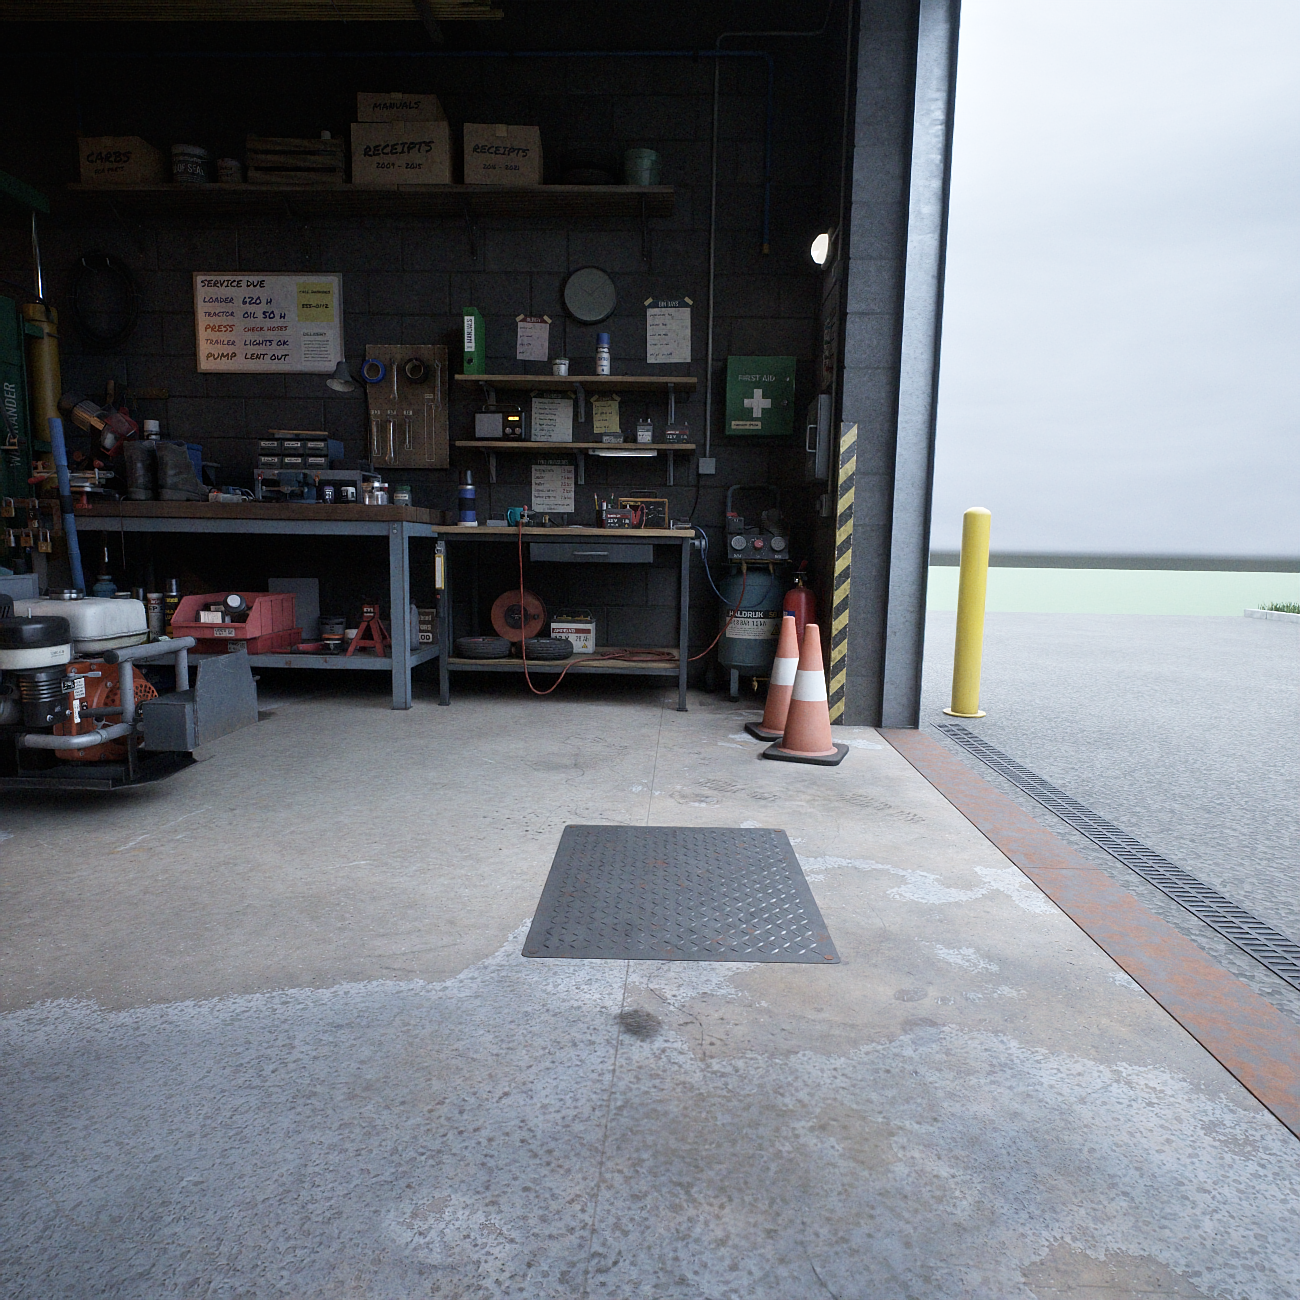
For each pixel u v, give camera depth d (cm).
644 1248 86.2
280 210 399.6
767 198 392.1
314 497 363.0
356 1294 80.4
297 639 395.4
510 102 396.4
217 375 417.4
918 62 311.3
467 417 415.5
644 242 395.4
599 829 211.8
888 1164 98.6
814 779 261.8
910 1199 93.3
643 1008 130.8
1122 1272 84.3
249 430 420.3
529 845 200.4
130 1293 80.1
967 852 200.8
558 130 397.2
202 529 351.7
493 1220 89.4
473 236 404.0
